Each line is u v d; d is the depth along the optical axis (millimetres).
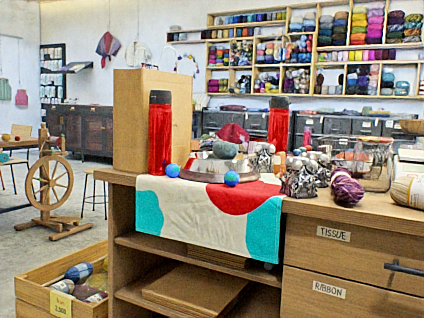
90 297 1421
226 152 1053
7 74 7353
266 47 5299
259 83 5397
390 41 4587
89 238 3031
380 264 770
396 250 753
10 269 2435
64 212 3710
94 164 6580
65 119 6786
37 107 8002
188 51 6198
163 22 6381
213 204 917
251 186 952
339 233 804
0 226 3244
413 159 975
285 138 1204
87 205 3985
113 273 1183
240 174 998
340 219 780
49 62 7766
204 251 1028
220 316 1059
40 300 1396
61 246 2846
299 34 5015
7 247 2793
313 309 849
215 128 5630
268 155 1151
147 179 1016
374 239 771
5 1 7187
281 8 5266
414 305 746
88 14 7196
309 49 4974
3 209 3200
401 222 724
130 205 1226
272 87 5288
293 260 861
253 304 1150
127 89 1092
